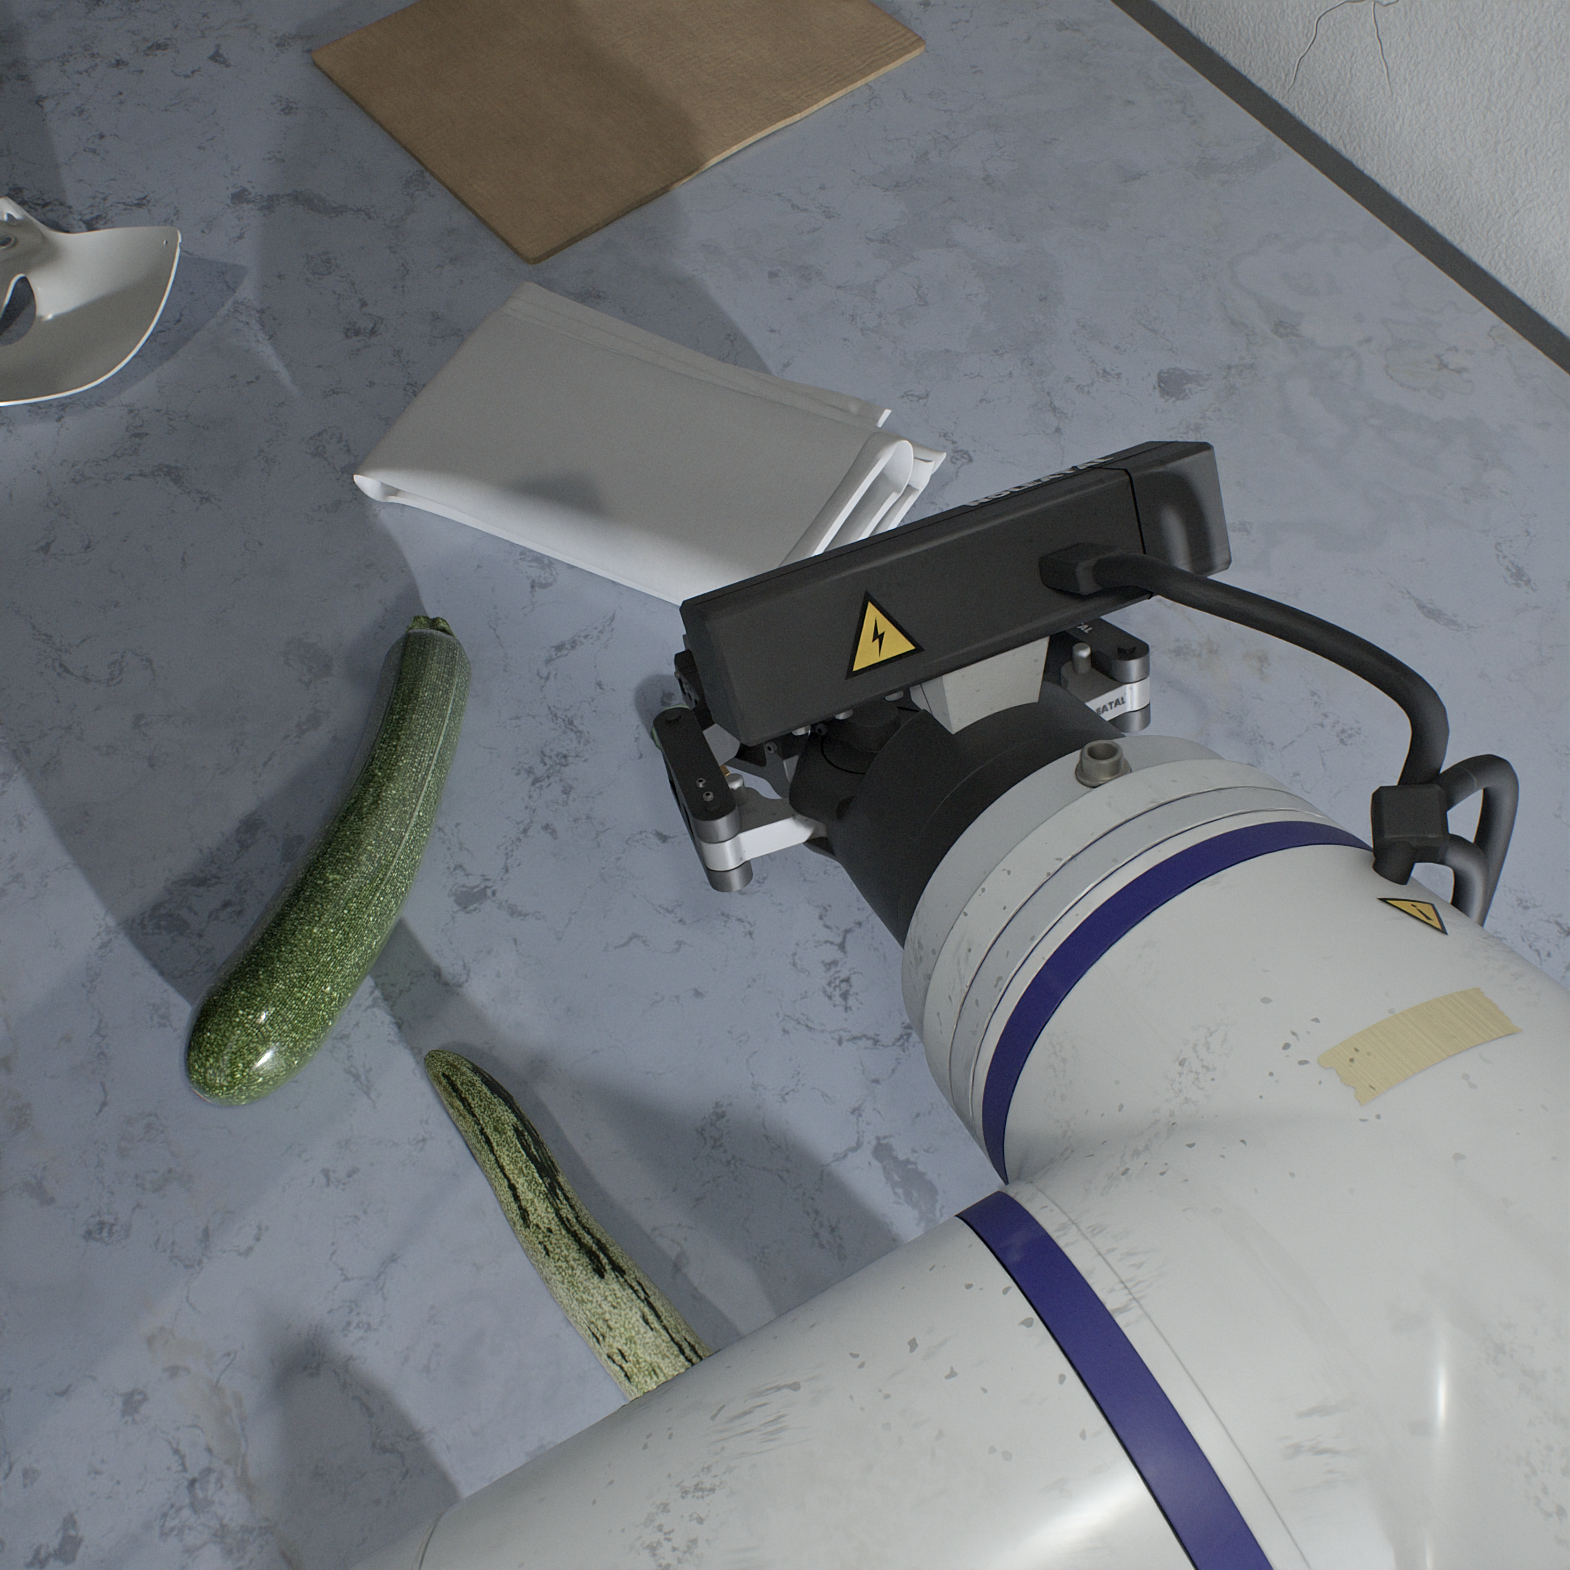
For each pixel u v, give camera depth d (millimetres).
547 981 508
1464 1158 184
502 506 562
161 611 584
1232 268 690
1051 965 244
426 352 657
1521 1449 162
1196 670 576
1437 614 590
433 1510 425
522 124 730
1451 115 693
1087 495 295
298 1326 450
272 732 557
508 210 699
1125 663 369
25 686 566
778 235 698
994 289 681
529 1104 486
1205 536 306
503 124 730
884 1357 190
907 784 312
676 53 757
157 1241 462
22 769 547
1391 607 592
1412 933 221
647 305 674
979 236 699
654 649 578
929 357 659
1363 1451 168
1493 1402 166
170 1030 497
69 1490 427
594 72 749
